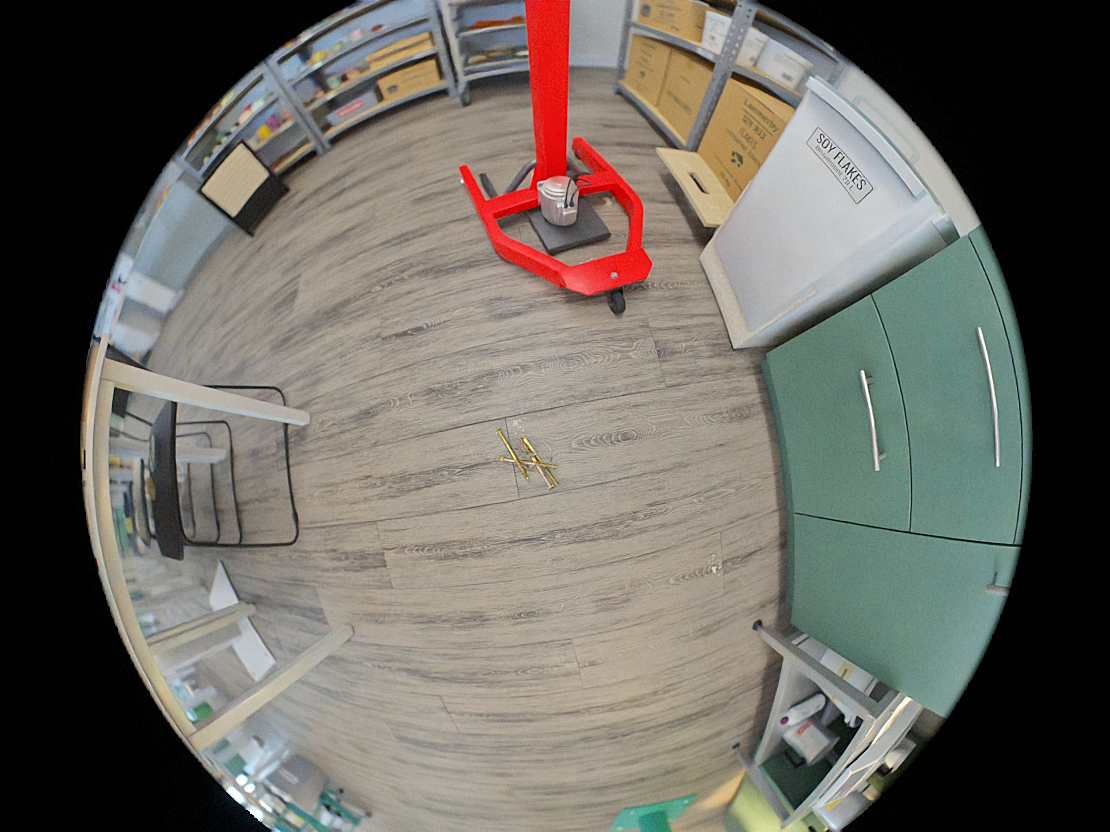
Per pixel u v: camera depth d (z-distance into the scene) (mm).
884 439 280
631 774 590
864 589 304
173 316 777
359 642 637
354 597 648
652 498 667
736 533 659
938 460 157
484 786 583
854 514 360
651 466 673
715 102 391
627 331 696
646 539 660
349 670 626
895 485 256
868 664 223
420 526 664
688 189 609
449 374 690
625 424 680
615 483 670
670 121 652
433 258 717
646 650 638
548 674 634
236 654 601
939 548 135
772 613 638
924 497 186
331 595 647
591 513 666
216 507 663
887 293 204
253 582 643
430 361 693
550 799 576
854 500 361
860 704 163
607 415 681
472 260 714
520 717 621
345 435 681
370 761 579
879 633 227
